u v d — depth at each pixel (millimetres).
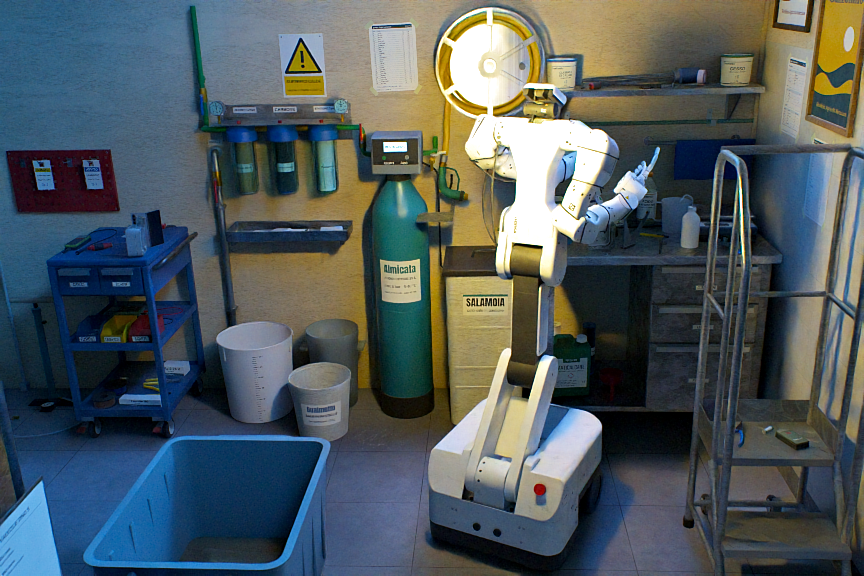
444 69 3772
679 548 3136
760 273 3527
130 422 4165
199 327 4306
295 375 4007
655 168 3976
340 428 3948
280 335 4284
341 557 3135
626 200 3045
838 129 2938
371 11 3811
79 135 4078
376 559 3119
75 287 3705
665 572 3012
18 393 4504
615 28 3777
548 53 3829
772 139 3660
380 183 4074
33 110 4050
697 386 3059
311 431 3913
